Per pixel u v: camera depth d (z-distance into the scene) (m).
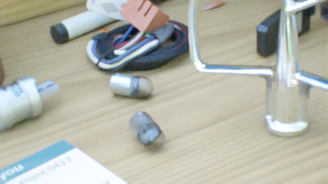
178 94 0.475
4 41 0.584
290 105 0.408
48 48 0.563
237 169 0.390
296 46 0.395
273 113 0.419
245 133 0.423
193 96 0.471
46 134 0.442
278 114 0.415
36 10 0.622
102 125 0.446
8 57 0.554
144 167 0.400
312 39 0.536
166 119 0.446
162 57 0.502
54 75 0.518
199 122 0.439
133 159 0.408
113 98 0.478
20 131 0.448
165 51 0.507
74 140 0.433
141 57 0.502
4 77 0.520
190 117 0.446
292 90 0.403
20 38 0.587
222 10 0.605
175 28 0.547
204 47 0.540
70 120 0.455
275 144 0.410
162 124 0.441
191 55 0.434
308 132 0.418
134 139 0.428
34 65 0.536
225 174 0.387
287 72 0.398
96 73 0.515
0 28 0.611
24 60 0.546
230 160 0.399
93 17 0.580
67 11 0.634
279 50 0.395
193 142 0.419
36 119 0.460
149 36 0.521
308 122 0.416
